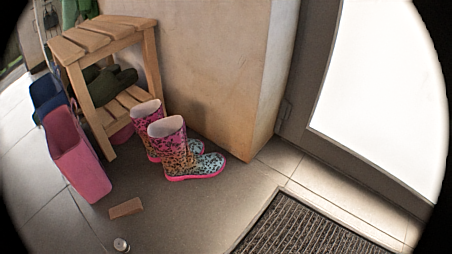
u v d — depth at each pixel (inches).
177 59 27.07
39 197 22.25
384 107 19.12
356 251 18.66
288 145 32.15
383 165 22.47
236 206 24.79
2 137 30.65
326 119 26.28
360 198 24.37
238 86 22.82
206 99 27.78
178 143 22.44
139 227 22.03
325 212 23.52
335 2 16.42
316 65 22.57
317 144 28.72
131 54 34.91
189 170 26.48
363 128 22.69
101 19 28.55
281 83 25.65
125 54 36.57
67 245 18.12
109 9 31.83
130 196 25.08
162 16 24.06
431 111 13.86
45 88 29.14
